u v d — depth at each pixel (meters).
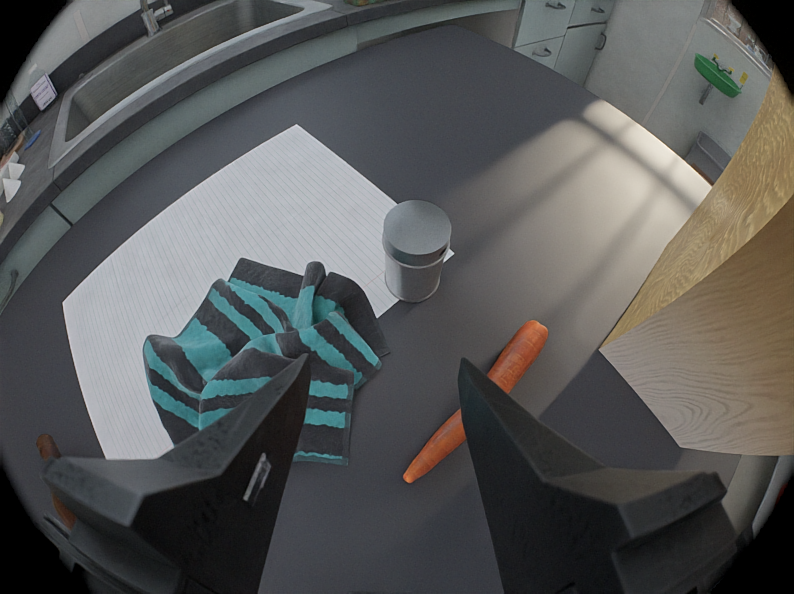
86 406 0.237
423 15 0.656
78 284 0.302
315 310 0.274
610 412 0.252
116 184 0.441
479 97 0.456
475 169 0.379
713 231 0.162
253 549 0.060
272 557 0.196
